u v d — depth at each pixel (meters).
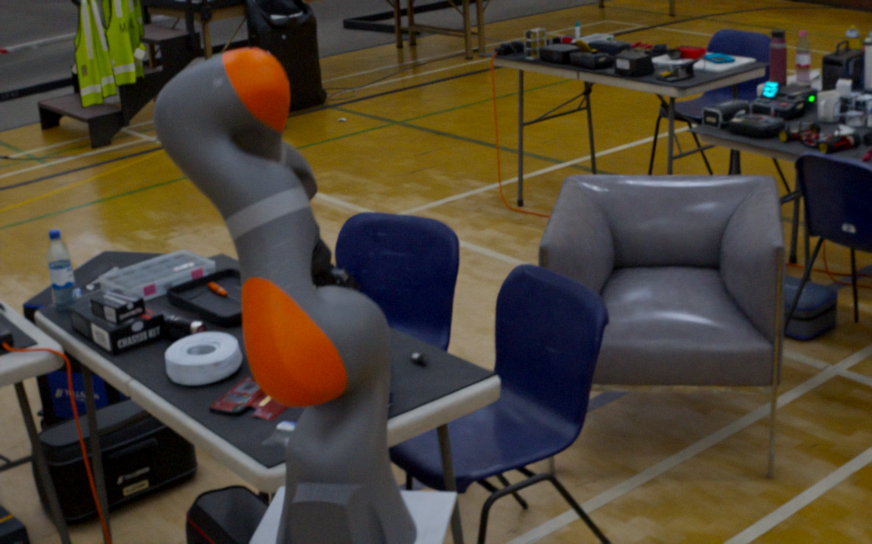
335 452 2.020
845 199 4.057
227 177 1.973
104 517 3.402
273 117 2.044
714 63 5.598
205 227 6.328
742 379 3.590
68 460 3.590
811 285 4.692
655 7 11.865
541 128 7.750
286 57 8.480
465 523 3.582
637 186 4.091
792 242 5.307
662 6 11.904
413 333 3.690
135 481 3.748
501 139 7.560
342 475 2.018
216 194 1.988
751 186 4.030
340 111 8.529
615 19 11.327
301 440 2.051
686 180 4.078
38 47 12.292
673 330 3.627
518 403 3.250
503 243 5.815
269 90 1.996
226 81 1.973
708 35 10.375
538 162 7.043
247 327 1.962
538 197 6.437
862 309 4.816
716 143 4.535
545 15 11.734
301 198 2.007
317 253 2.460
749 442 3.903
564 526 3.530
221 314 3.152
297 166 2.305
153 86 8.242
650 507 3.590
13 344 3.056
